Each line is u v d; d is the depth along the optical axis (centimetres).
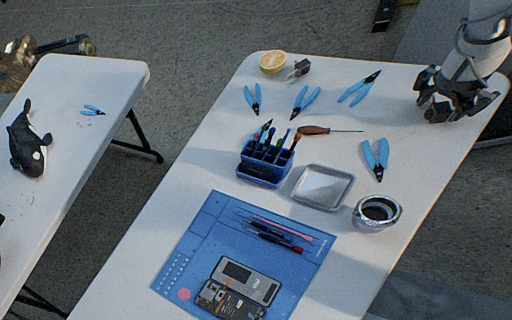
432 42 114.5
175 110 191.6
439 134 77.4
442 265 114.8
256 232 85.5
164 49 215.0
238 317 79.7
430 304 90.3
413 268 117.6
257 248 84.6
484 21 55.2
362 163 81.8
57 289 179.3
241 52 187.0
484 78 65.5
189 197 98.8
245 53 185.6
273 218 85.7
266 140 81.4
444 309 88.8
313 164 85.3
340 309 72.4
